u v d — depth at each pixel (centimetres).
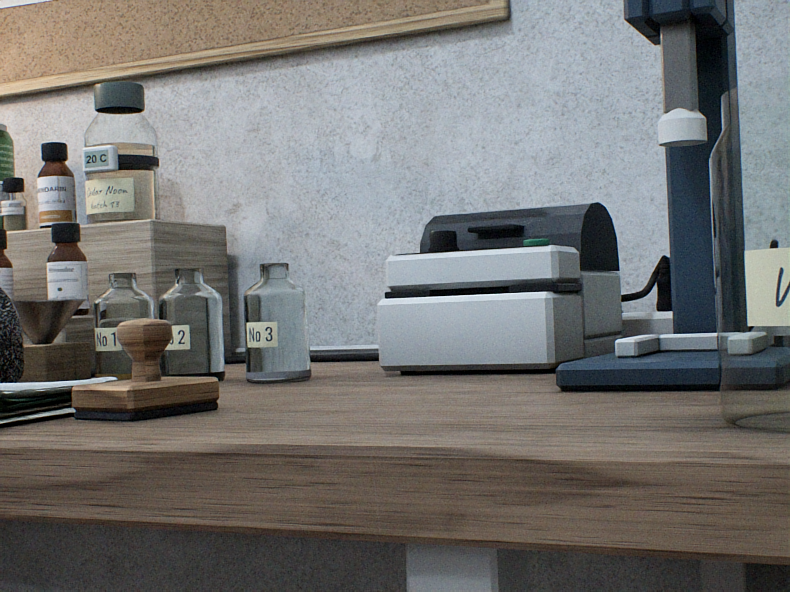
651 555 34.1
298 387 68.8
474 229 80.5
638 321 90.5
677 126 60.6
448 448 36.9
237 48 113.7
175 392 52.8
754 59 93.4
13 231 110.0
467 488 36.4
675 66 61.1
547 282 73.6
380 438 40.2
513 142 102.5
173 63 117.1
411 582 40.6
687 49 60.8
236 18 113.6
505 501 35.8
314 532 38.9
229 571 116.1
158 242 103.4
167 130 118.9
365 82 108.9
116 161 107.0
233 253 115.5
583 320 78.2
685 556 33.6
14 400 51.6
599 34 99.0
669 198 66.4
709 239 65.3
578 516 34.8
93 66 121.5
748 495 32.6
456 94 104.8
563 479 35.0
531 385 62.5
